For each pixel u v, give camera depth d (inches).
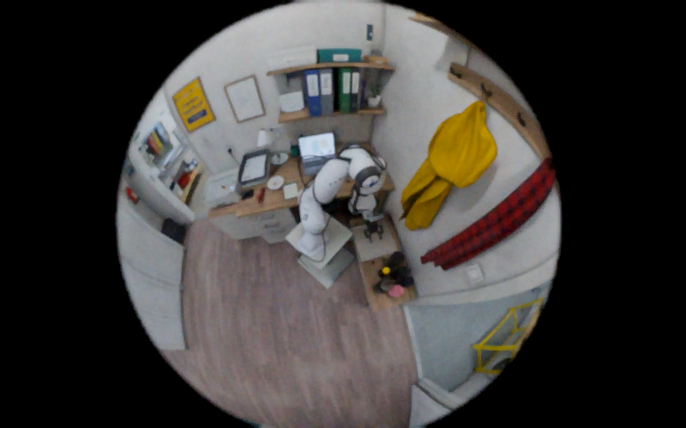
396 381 38.80
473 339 42.74
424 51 15.43
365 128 52.82
